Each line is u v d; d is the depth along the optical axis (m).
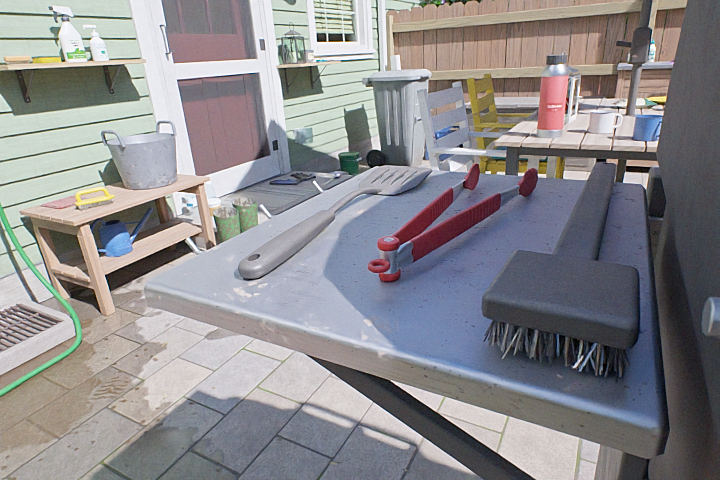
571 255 0.273
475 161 4.391
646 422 0.196
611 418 0.201
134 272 2.536
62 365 1.763
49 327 1.892
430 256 0.361
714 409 0.155
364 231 0.420
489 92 2.937
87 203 2.028
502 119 4.134
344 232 0.421
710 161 0.221
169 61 2.714
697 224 0.229
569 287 0.229
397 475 1.218
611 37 4.094
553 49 4.346
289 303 0.304
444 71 4.870
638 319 0.202
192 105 3.082
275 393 1.547
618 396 0.207
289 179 3.579
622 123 1.933
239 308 0.305
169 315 2.072
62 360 1.795
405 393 0.326
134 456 1.328
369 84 4.235
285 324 0.286
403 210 0.470
